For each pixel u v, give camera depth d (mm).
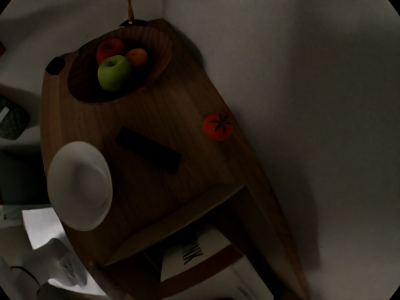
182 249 133
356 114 93
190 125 305
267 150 277
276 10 110
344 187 134
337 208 151
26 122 311
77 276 275
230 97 310
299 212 246
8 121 207
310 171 192
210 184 285
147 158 252
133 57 259
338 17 53
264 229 174
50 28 157
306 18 86
